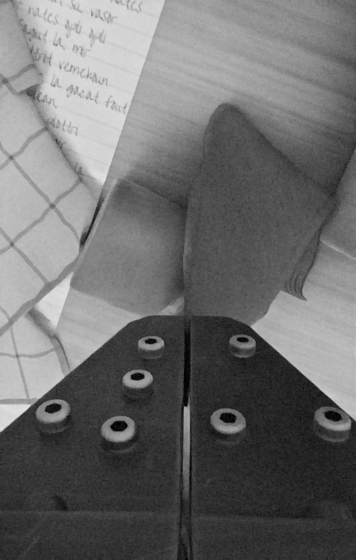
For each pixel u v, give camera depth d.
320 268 0.207
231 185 0.175
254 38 0.190
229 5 0.188
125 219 0.160
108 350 0.101
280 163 0.181
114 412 0.079
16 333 0.218
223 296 0.143
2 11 0.183
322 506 0.053
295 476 0.065
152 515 0.050
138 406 0.081
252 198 0.178
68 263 0.214
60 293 0.221
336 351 0.215
